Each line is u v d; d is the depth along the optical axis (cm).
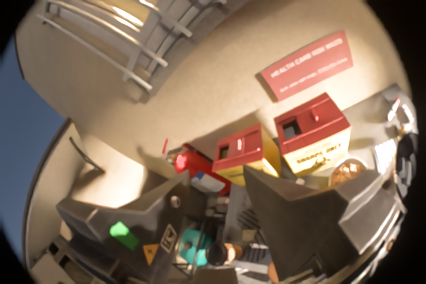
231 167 35.1
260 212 6.1
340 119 15.7
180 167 58.3
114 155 105.3
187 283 94.3
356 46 8.9
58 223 42.5
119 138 83.4
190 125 54.9
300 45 19.3
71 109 66.8
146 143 78.6
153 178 125.2
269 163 31.5
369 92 14.6
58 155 37.9
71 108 65.6
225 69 31.7
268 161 31.3
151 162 105.8
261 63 27.4
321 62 19.3
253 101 38.0
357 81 16.0
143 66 36.4
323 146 19.6
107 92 47.2
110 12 20.9
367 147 15.0
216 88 37.6
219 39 25.1
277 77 28.4
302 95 30.1
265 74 28.9
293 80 27.2
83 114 68.4
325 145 19.2
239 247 32.3
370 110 15.2
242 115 43.9
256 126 35.7
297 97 31.4
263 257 25.2
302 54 20.5
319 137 18.9
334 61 16.8
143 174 119.5
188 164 58.0
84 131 89.4
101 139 96.2
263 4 14.7
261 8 15.7
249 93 36.0
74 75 39.3
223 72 32.7
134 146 87.6
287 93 31.0
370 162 13.0
